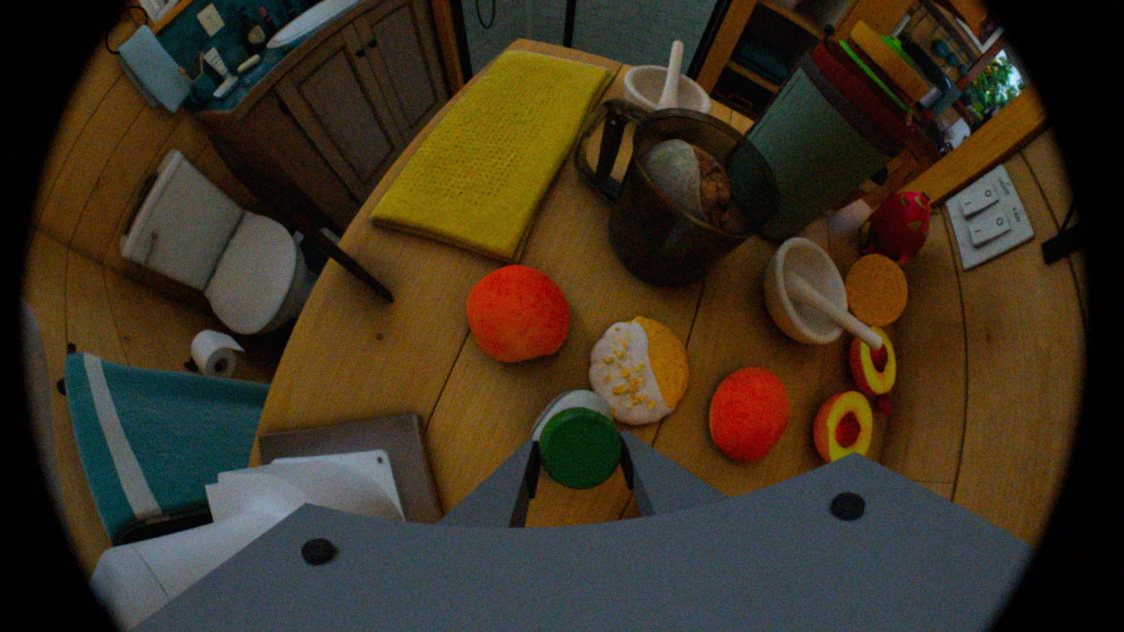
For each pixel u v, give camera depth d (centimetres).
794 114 15.9
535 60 30.8
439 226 24.2
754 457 19.1
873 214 24.6
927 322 20.7
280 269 69.2
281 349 107.3
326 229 107.2
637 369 21.8
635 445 11.8
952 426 13.5
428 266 24.6
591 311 24.3
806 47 59.7
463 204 24.9
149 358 30.4
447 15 86.3
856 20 32.0
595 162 28.0
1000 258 9.5
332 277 23.9
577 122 27.9
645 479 9.0
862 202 31.1
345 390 21.7
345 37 60.6
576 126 27.8
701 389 23.2
